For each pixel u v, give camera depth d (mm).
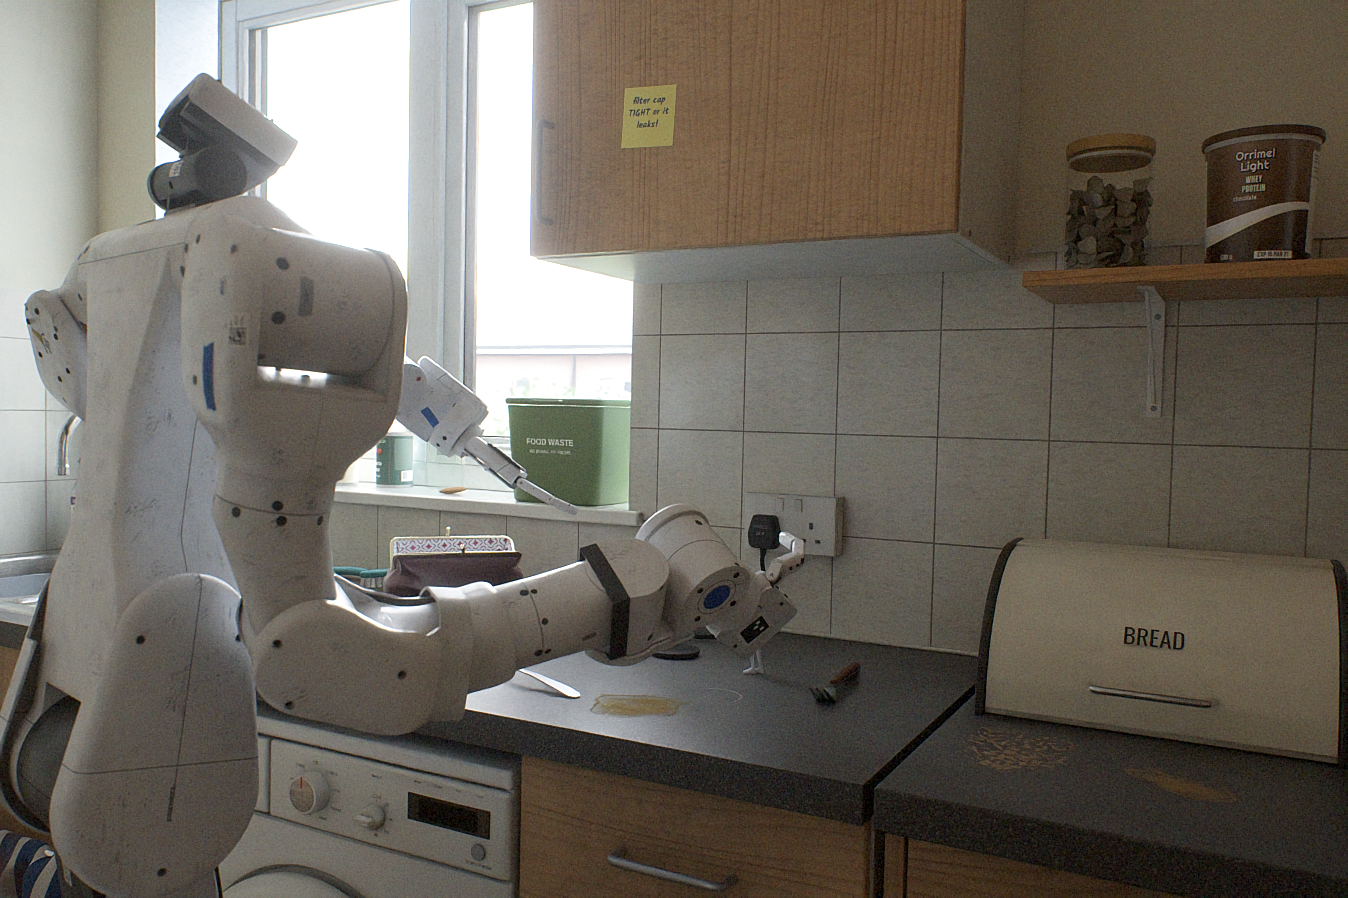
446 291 2197
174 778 888
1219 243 1219
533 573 1885
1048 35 1454
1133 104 1406
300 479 795
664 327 1747
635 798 1121
